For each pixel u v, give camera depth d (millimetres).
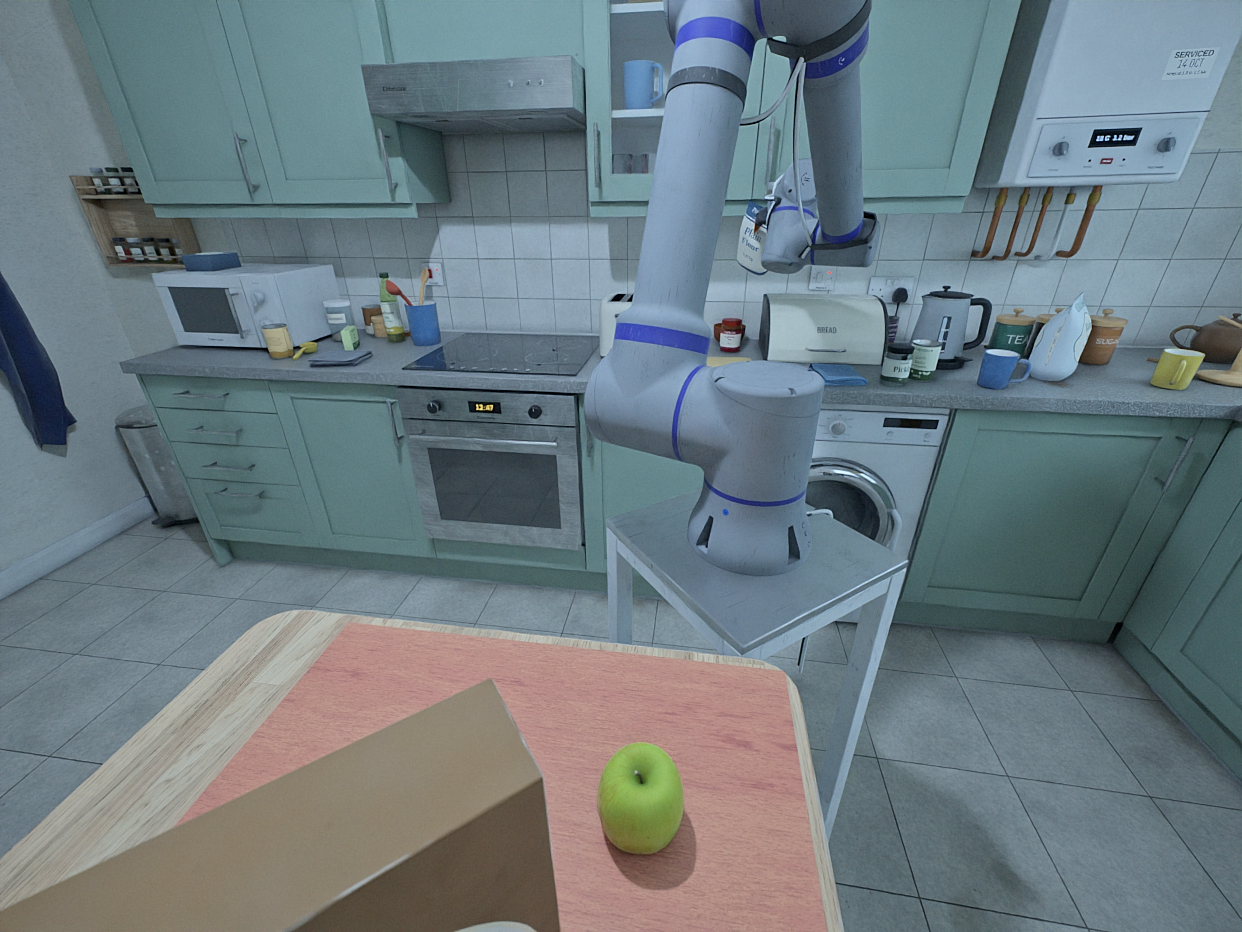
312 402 1851
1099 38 1339
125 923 187
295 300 1964
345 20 1556
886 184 1520
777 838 457
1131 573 1653
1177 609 1545
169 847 208
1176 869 1240
